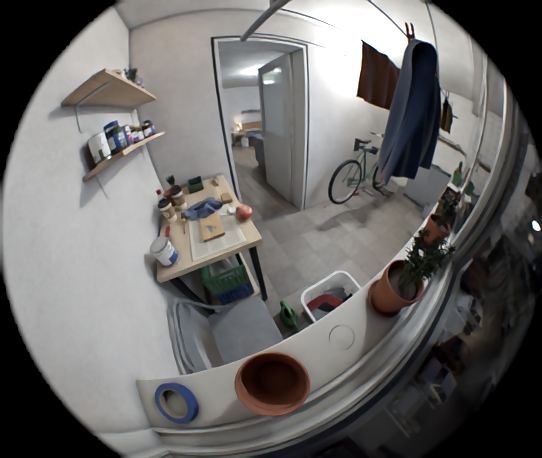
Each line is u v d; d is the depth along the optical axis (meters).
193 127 1.026
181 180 1.254
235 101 4.885
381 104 0.252
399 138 0.191
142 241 0.616
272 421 0.148
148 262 0.610
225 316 0.845
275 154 2.296
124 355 0.197
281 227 2.069
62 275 0.111
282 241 1.889
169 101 0.783
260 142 3.018
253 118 5.692
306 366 0.252
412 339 0.202
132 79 0.369
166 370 0.319
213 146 1.216
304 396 0.141
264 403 0.154
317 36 0.749
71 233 0.173
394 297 0.247
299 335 0.309
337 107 1.454
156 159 1.018
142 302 0.429
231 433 0.117
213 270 1.149
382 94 0.235
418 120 0.140
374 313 0.320
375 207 2.302
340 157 1.993
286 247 1.817
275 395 0.193
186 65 0.641
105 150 0.282
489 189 0.136
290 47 0.850
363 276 1.442
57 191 0.119
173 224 0.895
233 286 1.043
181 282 0.754
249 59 1.793
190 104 0.888
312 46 0.839
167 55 0.495
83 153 0.220
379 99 0.243
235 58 1.642
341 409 0.134
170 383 0.184
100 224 0.319
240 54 1.496
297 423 0.141
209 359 0.696
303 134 1.568
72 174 0.178
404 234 1.806
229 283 1.072
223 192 1.135
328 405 0.167
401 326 0.265
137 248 0.548
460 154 1.235
